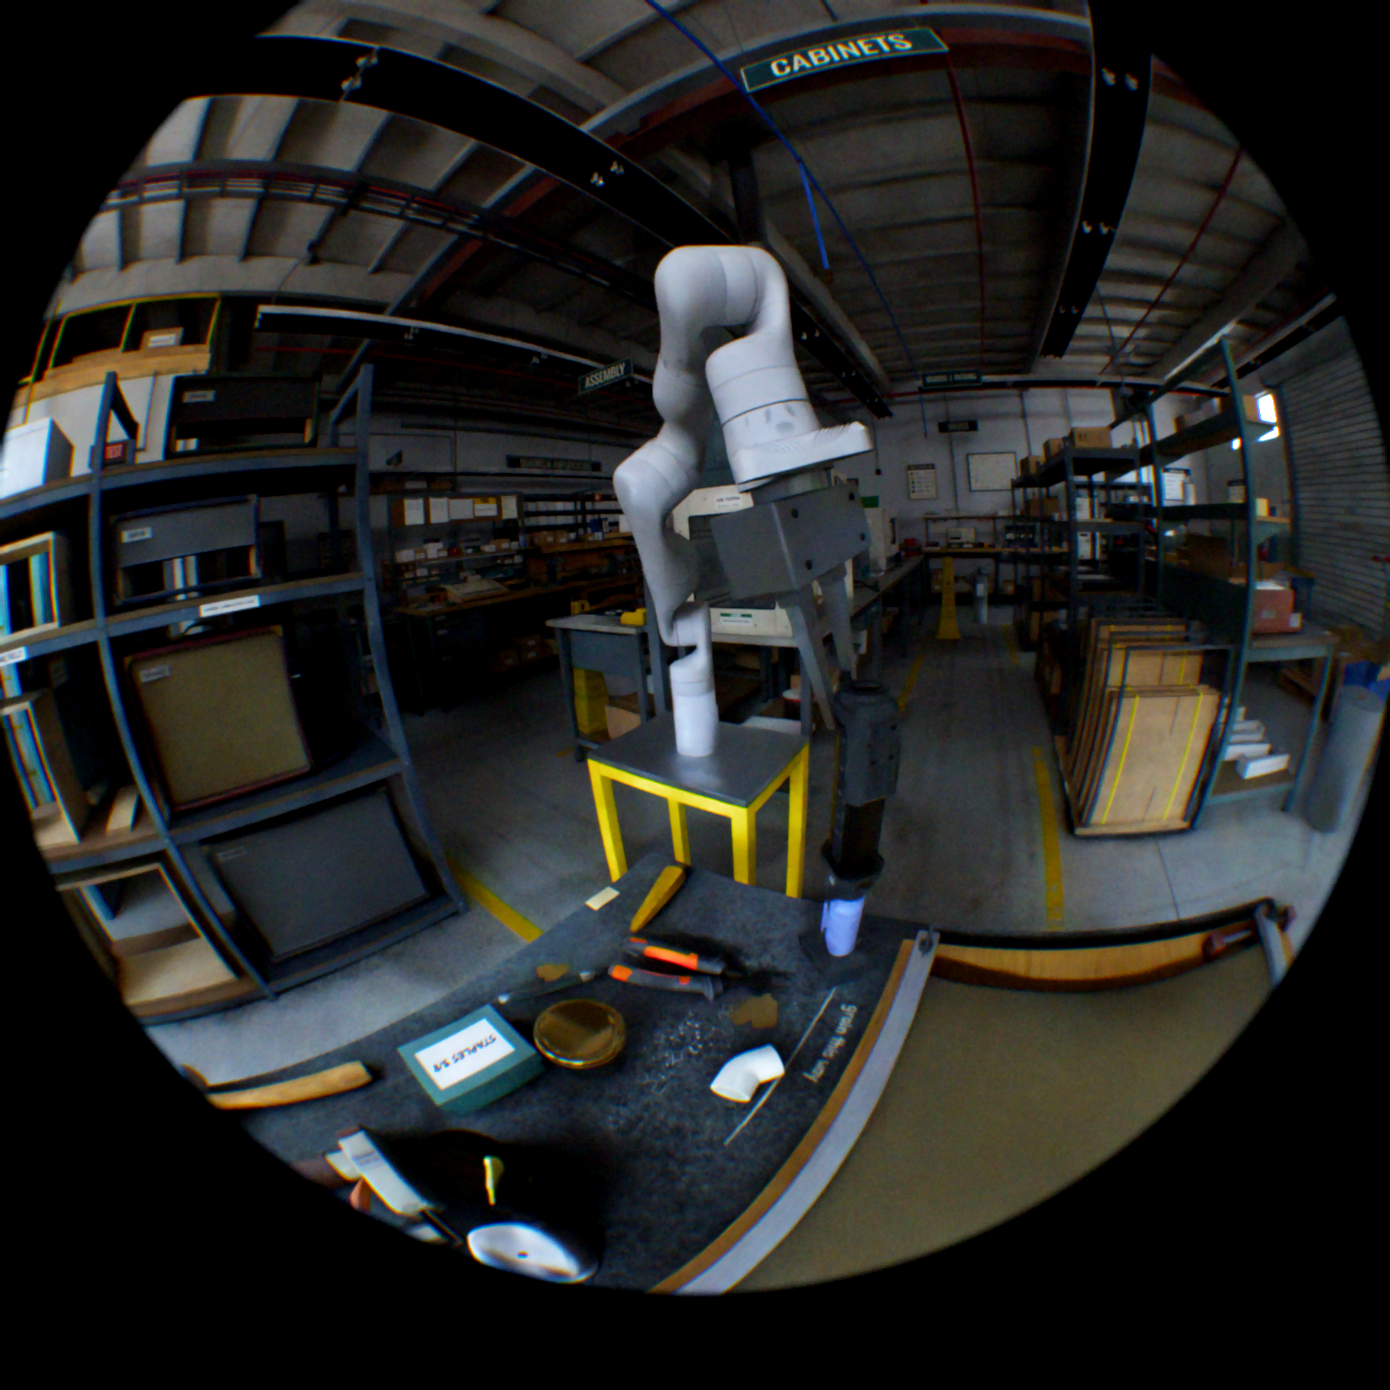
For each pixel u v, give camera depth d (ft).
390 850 3.849
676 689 3.111
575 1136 0.517
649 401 25.161
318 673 15.321
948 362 18.787
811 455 0.853
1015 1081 0.403
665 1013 1.067
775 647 12.789
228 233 3.454
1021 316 12.331
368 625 3.801
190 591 2.197
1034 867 3.949
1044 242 7.300
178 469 1.917
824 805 6.633
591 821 6.645
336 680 14.398
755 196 5.892
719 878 1.828
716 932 1.478
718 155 6.395
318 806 3.206
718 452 6.309
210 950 1.552
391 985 2.745
